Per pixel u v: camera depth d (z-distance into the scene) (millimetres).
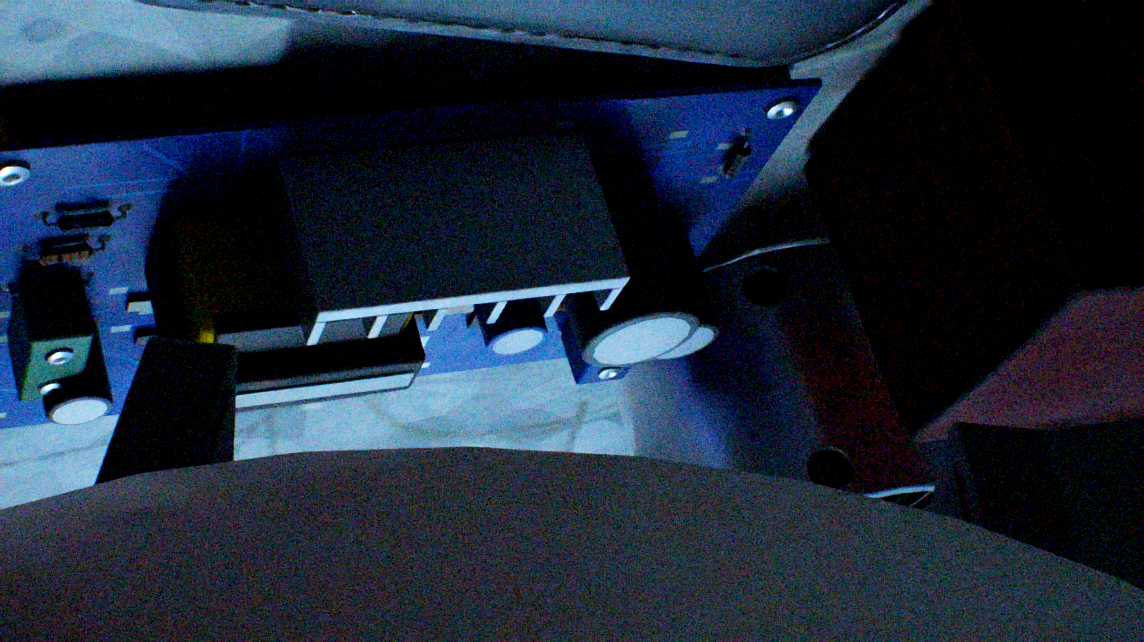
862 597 63
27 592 64
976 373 308
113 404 340
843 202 334
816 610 62
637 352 310
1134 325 303
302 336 288
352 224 282
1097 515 2102
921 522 70
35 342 291
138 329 319
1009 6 307
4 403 329
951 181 309
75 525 67
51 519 69
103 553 65
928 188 314
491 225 288
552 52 294
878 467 357
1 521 71
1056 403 327
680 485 69
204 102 281
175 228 289
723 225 361
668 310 300
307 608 60
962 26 303
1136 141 306
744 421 362
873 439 359
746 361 365
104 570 64
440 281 282
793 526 67
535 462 70
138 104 277
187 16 262
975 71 301
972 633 63
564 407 417
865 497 72
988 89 299
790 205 361
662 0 236
